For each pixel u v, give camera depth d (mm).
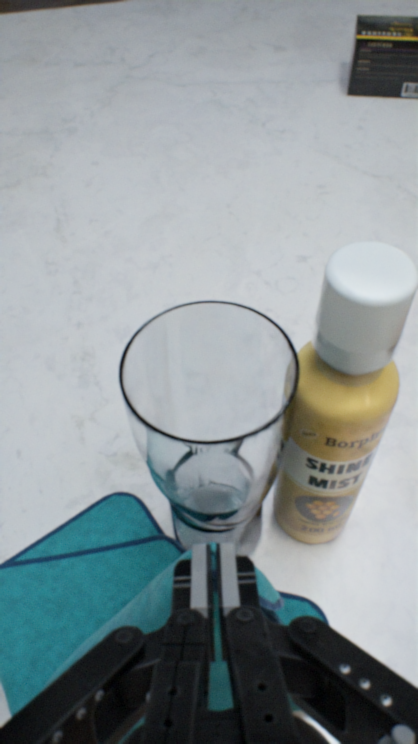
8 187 589
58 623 327
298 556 350
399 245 516
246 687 146
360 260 207
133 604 256
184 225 543
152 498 376
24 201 574
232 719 144
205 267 507
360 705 150
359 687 150
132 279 501
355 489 301
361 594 335
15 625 321
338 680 155
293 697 174
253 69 723
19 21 833
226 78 711
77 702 151
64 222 551
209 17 820
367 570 343
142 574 342
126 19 825
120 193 576
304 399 247
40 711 149
